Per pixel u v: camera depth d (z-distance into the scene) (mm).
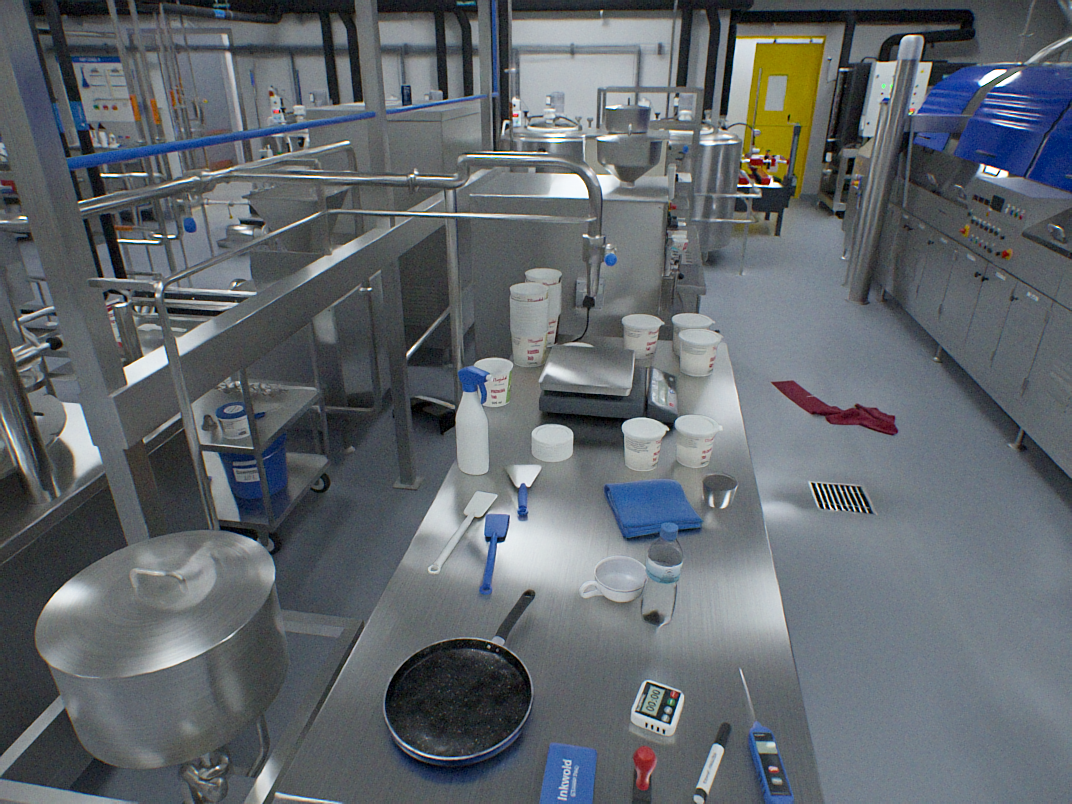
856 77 8686
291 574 2726
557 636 1234
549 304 2424
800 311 5675
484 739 1035
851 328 5311
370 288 3041
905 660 2342
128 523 1509
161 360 1535
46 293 6046
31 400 1975
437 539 1485
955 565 2789
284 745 1183
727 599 1321
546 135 6536
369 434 3760
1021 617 2527
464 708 1085
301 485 2986
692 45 7128
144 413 1460
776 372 4542
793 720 1077
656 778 989
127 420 1413
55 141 1207
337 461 3503
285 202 3188
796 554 2848
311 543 2902
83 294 1292
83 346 1328
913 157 5715
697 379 2248
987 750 2034
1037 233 3525
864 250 5692
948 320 4462
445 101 3410
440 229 4155
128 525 1511
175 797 1895
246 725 1173
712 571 1394
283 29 7711
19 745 1181
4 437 1591
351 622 1445
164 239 5102
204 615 1119
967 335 4183
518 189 2664
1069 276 3209
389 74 7730
